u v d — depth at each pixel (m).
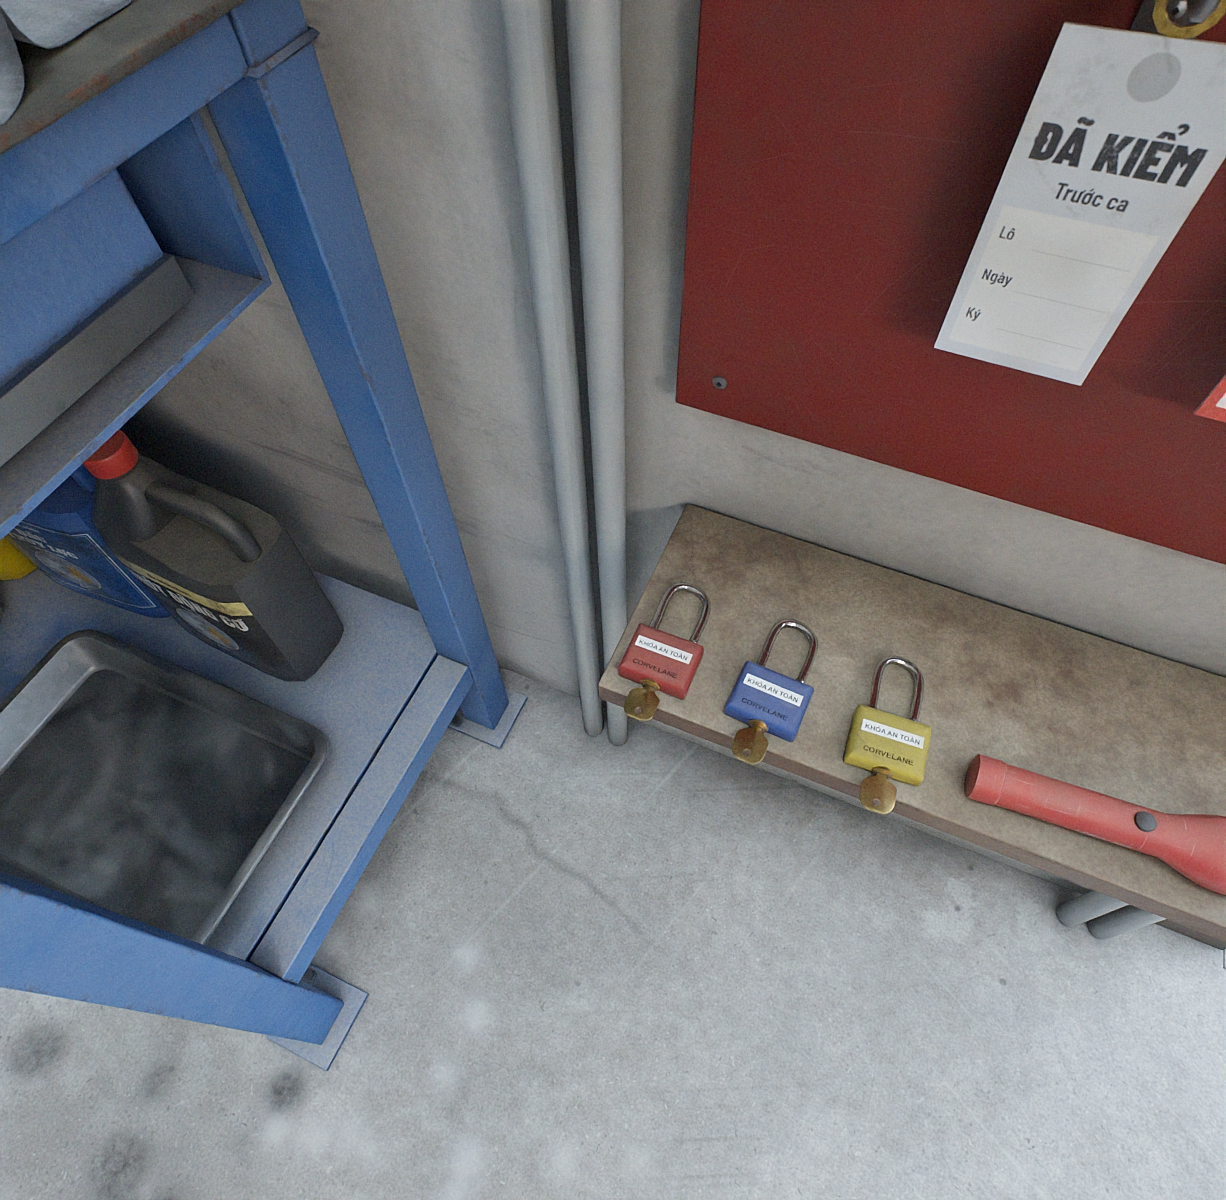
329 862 0.779
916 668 0.556
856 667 0.565
